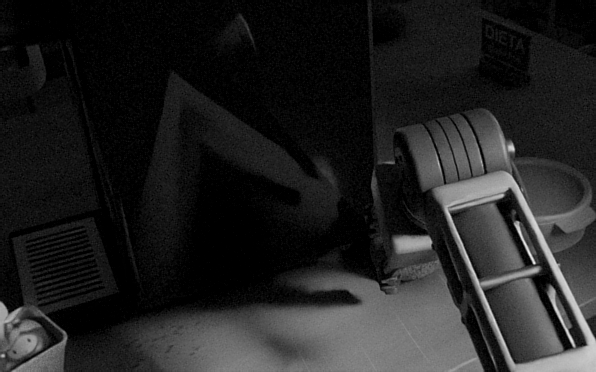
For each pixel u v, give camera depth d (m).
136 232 0.872
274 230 0.932
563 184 1.004
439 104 1.281
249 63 0.828
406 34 1.505
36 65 1.608
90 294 0.926
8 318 0.870
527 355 0.531
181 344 0.891
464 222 0.594
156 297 0.919
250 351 0.874
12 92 1.597
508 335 0.543
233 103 0.842
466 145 0.615
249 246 0.931
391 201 0.726
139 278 0.900
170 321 0.922
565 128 1.195
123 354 0.885
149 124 0.821
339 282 0.955
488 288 0.558
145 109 0.812
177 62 0.802
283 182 0.907
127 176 0.839
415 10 1.593
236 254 0.930
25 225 1.098
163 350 0.886
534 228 0.572
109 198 0.848
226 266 0.932
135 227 0.869
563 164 1.026
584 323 0.531
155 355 0.880
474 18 1.540
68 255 0.988
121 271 0.957
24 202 1.144
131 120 0.813
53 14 0.791
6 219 1.113
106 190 0.844
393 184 0.730
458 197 0.594
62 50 0.923
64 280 0.953
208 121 0.842
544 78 1.325
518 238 0.586
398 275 0.826
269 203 0.913
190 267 0.916
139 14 0.767
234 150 0.868
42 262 0.981
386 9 1.487
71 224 1.041
